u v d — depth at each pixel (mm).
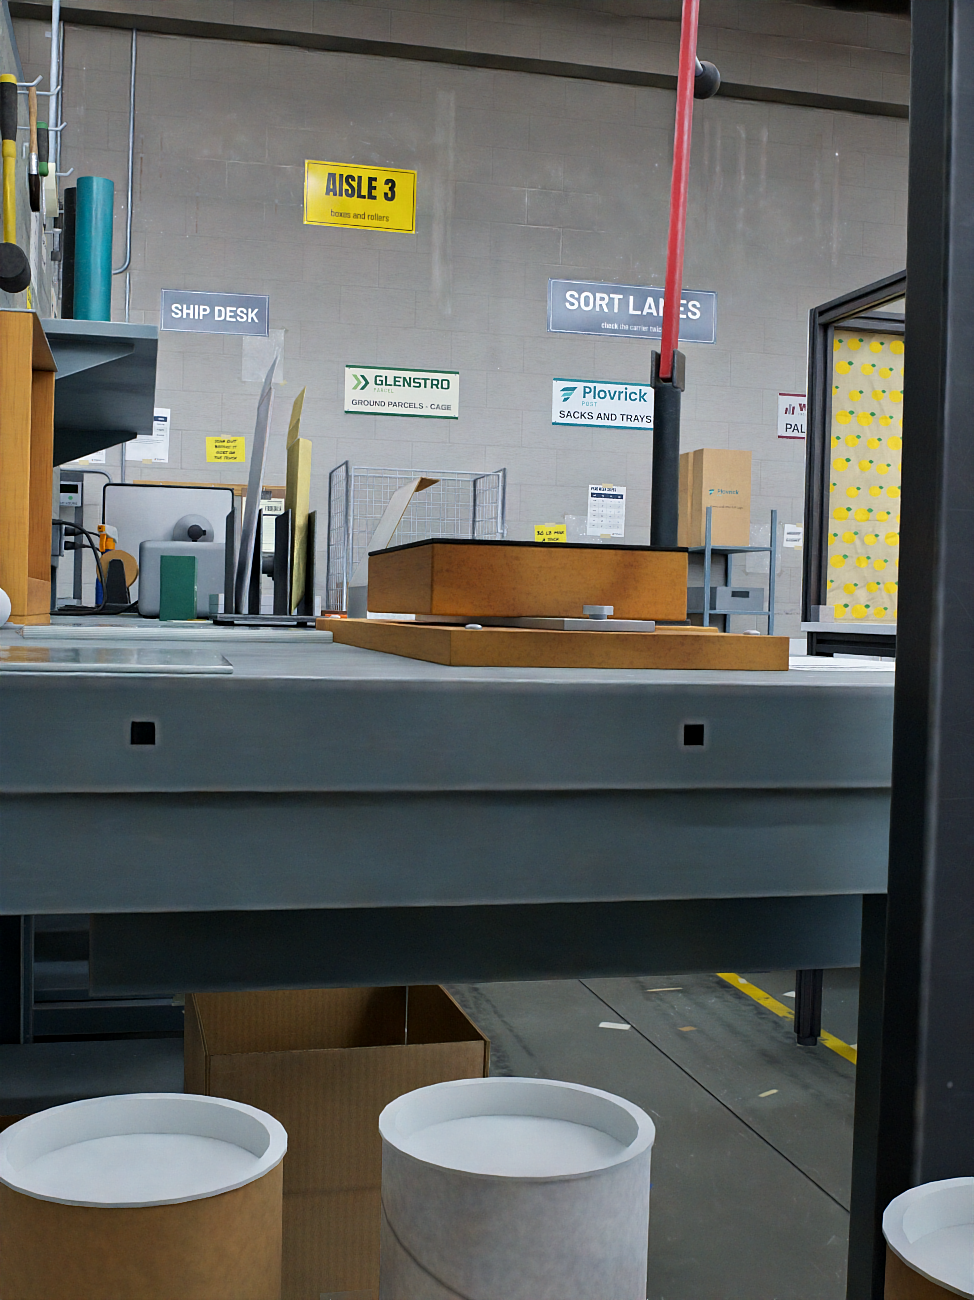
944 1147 533
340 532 7035
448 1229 396
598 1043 3054
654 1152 2435
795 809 621
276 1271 401
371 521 7610
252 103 7390
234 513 1829
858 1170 709
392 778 566
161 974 702
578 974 752
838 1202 2238
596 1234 397
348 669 630
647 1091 2750
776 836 619
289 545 1846
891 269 8272
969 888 532
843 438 3090
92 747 539
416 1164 403
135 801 556
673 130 7933
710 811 612
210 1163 419
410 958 731
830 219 8172
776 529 7496
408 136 7587
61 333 2363
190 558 2149
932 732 527
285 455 7492
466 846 587
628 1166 405
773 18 8051
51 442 1675
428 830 583
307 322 7495
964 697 529
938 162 526
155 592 2432
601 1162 401
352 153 7520
